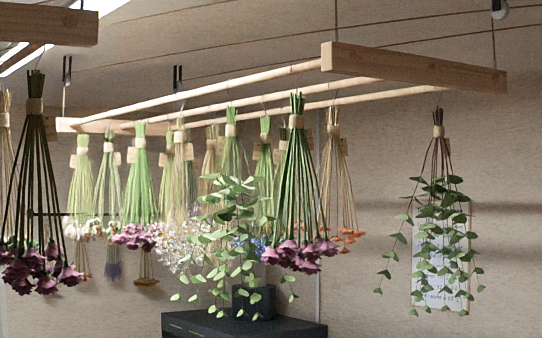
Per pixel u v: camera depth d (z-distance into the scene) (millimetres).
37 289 933
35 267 926
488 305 2599
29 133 950
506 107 2558
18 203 943
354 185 3262
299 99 1206
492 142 2612
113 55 2187
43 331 3394
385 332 3062
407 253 2971
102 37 1921
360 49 1106
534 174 2447
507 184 2549
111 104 3438
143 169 1707
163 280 3769
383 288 3084
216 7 1625
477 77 1257
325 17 1721
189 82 2767
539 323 2395
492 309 2581
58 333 3437
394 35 1910
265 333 3179
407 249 2972
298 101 1217
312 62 1169
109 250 3472
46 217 3434
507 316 2520
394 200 3046
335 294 3352
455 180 1360
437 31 1845
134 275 3680
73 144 3525
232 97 3219
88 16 868
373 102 3168
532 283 2434
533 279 2431
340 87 1382
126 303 3648
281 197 1226
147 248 1707
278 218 1184
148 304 3716
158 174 3776
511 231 2526
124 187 3669
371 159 3172
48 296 3420
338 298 3333
